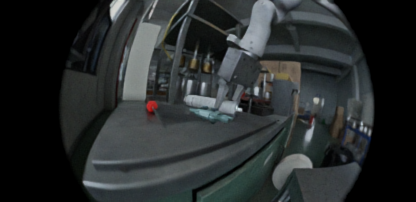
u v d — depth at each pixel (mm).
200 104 372
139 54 379
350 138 951
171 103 479
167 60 10438
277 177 677
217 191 134
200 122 223
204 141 136
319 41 2369
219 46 821
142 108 256
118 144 73
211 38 683
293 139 2259
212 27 526
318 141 1975
